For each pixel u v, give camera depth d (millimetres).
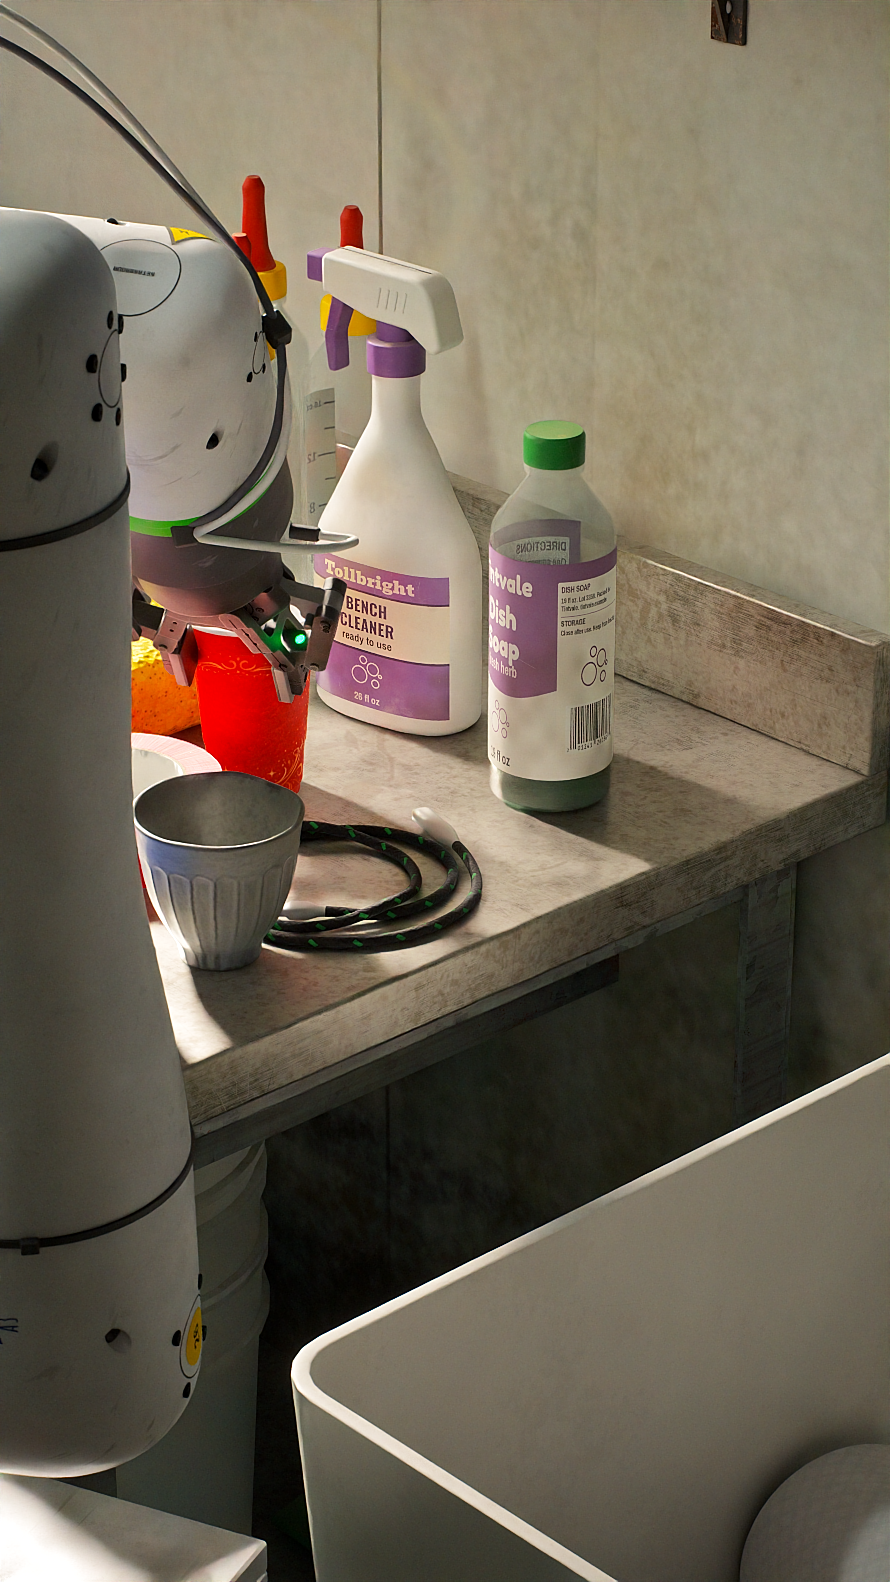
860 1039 2151
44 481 1240
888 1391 1902
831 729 2052
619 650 2166
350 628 2087
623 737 2092
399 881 1924
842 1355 1865
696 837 1972
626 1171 2350
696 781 2037
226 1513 2321
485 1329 1670
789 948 2109
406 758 2065
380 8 2207
